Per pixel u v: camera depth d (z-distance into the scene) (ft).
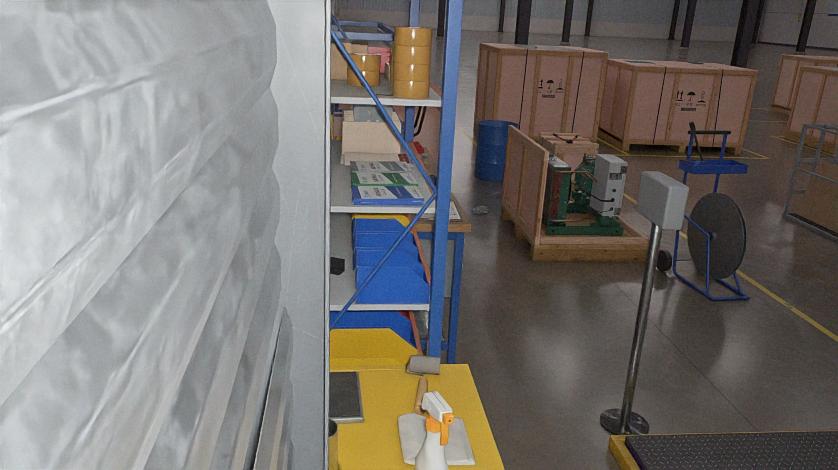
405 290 6.896
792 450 9.234
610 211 16.792
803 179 26.667
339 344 7.746
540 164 16.176
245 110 1.830
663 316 13.828
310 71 2.570
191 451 1.105
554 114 29.915
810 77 33.950
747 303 14.688
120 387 0.739
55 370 0.625
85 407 0.653
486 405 10.402
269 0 2.473
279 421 2.276
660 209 8.725
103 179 0.679
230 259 1.570
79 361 0.669
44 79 0.561
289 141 2.647
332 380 5.254
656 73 29.589
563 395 10.785
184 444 1.082
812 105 33.745
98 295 0.747
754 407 10.750
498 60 28.697
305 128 2.638
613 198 16.680
